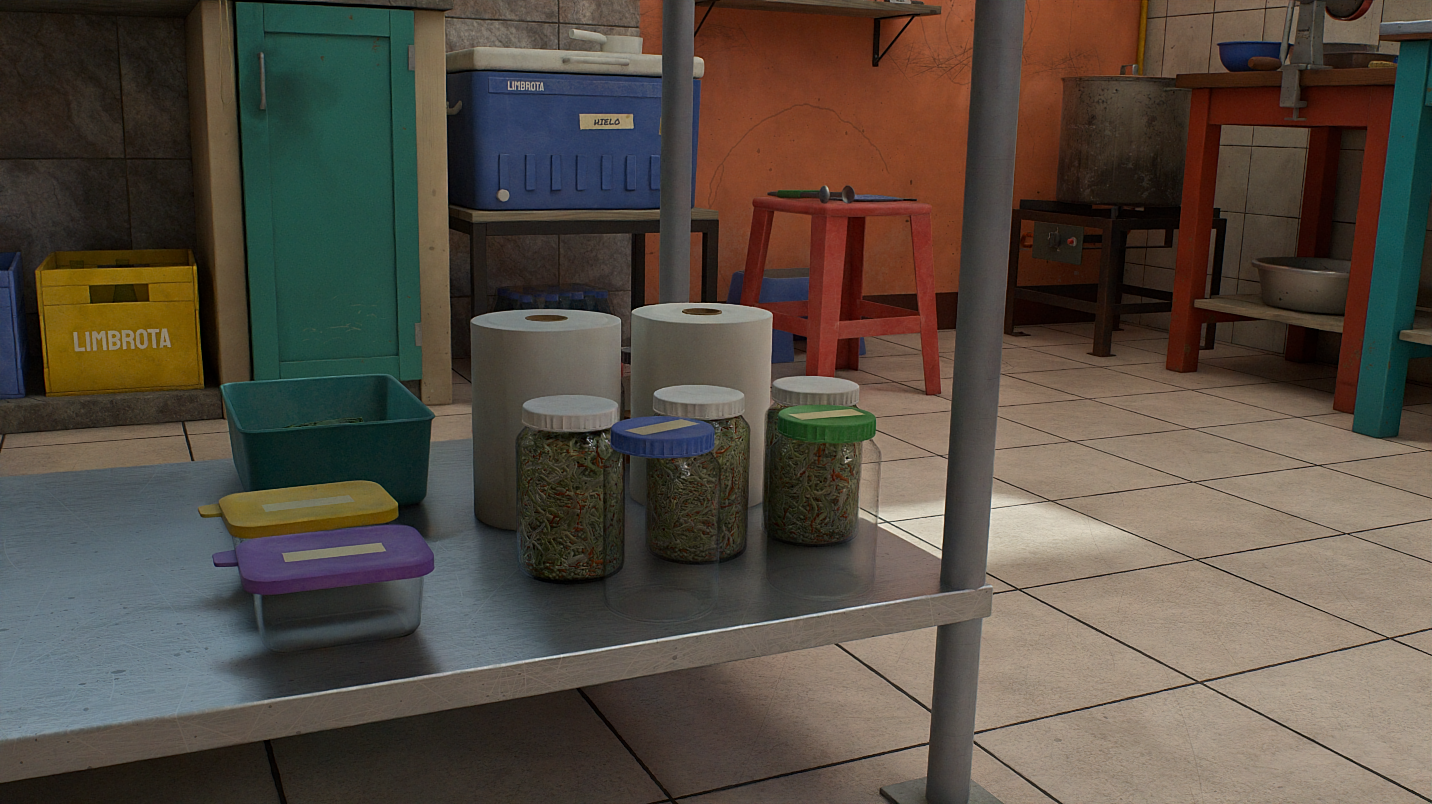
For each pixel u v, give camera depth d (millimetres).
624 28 3414
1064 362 3520
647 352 1298
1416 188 2579
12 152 2860
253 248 2549
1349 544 1969
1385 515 2128
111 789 1166
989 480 1096
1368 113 2834
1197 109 3274
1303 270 3087
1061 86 4064
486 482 1246
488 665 932
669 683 1426
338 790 1178
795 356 3517
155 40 2938
